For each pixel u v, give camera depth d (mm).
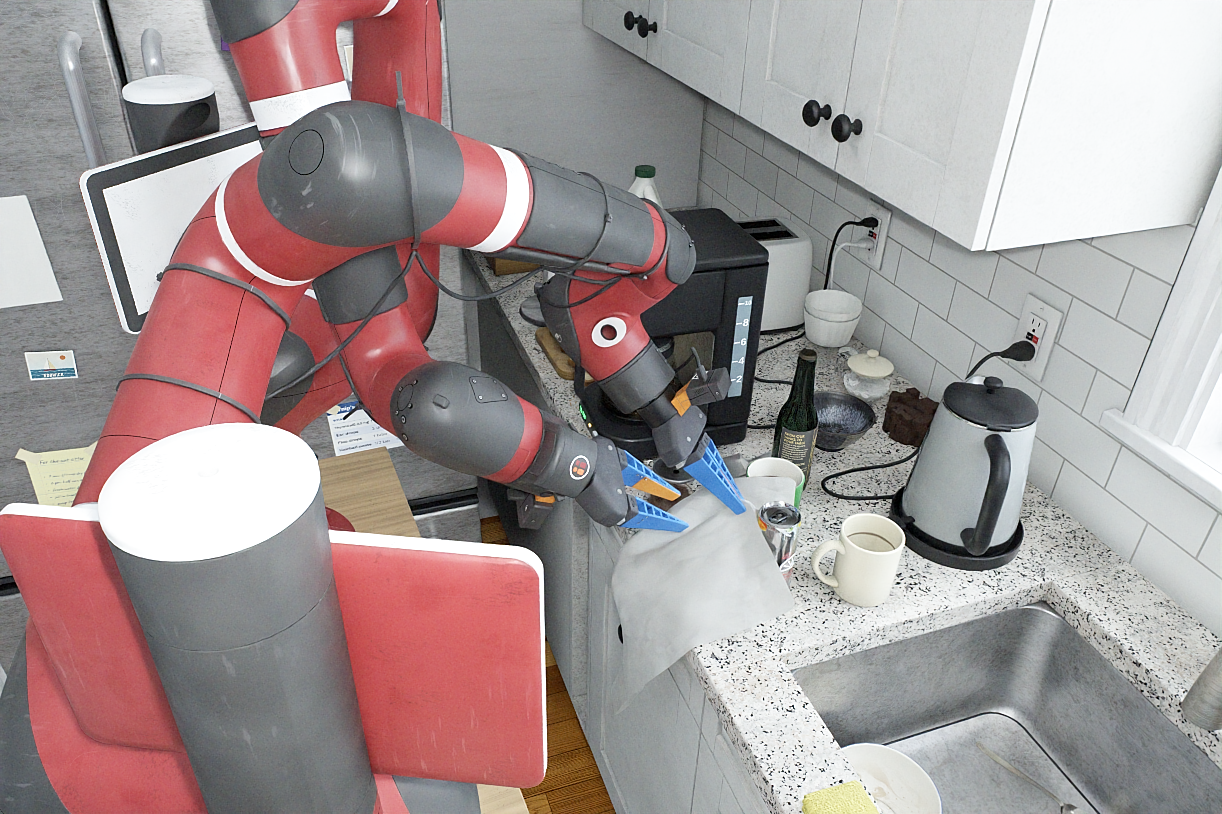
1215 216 1042
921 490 1241
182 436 377
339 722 418
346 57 1212
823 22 1190
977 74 935
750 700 1041
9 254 1199
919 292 1585
